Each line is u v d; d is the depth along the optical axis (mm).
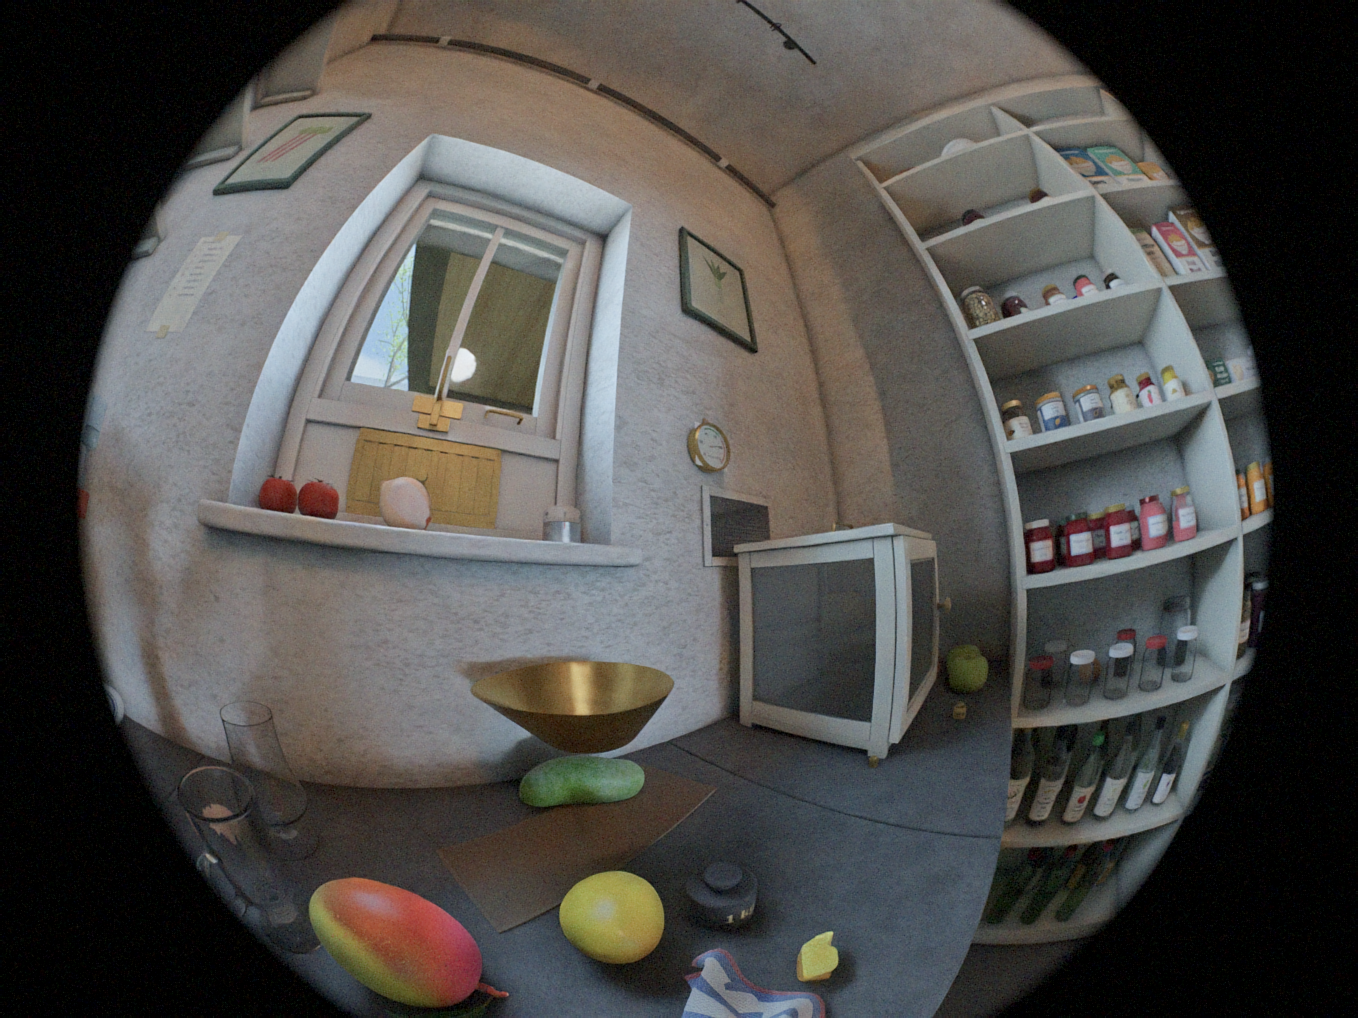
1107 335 308
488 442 578
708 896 153
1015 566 484
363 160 251
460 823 235
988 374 660
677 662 588
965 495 763
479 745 352
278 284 202
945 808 213
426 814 228
